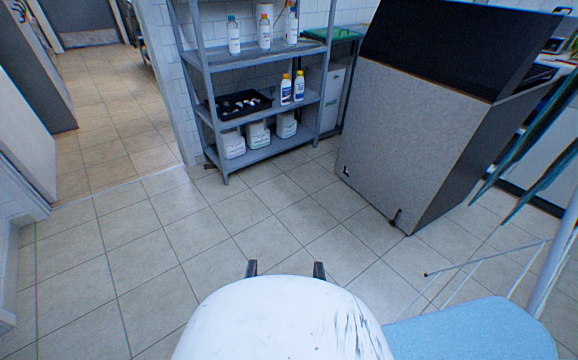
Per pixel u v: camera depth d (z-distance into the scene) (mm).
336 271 1412
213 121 1536
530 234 1650
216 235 1571
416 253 1516
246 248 1507
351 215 1728
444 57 1078
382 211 1713
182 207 1737
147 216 1668
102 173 1980
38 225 1588
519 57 893
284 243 1542
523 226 1700
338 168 1973
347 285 1353
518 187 1893
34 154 1719
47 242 1497
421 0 1138
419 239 1594
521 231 1667
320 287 86
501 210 1806
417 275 1409
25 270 1363
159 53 1489
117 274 1361
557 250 384
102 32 4587
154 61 1526
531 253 1540
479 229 1669
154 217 1664
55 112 2291
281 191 1886
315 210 1753
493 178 529
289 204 1789
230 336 68
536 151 1689
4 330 1125
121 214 1675
